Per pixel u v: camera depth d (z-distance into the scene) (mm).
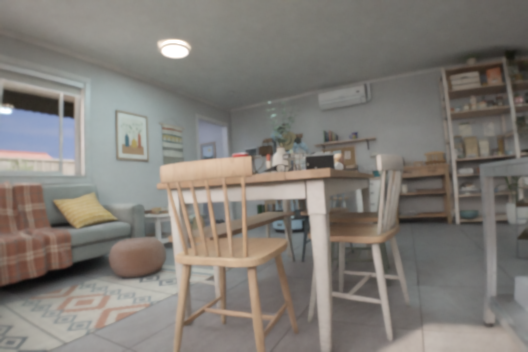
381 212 1209
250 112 5821
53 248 2032
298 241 3443
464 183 4112
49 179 2771
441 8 2669
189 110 4897
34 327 1313
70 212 2455
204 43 3236
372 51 3683
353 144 4883
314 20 2902
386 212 1249
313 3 2604
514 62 3333
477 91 3777
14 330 1242
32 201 2328
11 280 1707
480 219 3615
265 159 5661
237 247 1160
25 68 2575
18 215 2168
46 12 2253
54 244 2036
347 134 4930
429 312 1338
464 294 1487
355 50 3641
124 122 3683
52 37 2678
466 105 3731
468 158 3670
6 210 2110
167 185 1051
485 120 3970
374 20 2926
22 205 2240
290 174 1088
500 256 2075
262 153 5556
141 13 2534
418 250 2577
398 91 4548
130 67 3664
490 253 1109
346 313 1437
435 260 2204
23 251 1834
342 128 4969
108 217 2698
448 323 1201
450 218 3818
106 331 1334
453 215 4140
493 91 3772
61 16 2365
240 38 3188
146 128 4009
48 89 2834
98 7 2344
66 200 2557
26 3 2044
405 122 4504
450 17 2830
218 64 3832
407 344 1084
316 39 3313
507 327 874
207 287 1984
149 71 3856
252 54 3609
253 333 1297
